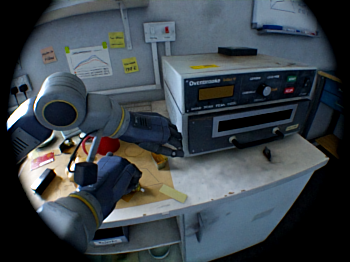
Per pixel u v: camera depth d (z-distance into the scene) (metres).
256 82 0.363
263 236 0.684
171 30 0.696
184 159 0.445
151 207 0.320
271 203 0.476
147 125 0.284
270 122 0.417
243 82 0.355
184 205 0.322
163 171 0.407
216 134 0.392
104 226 0.296
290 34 0.844
